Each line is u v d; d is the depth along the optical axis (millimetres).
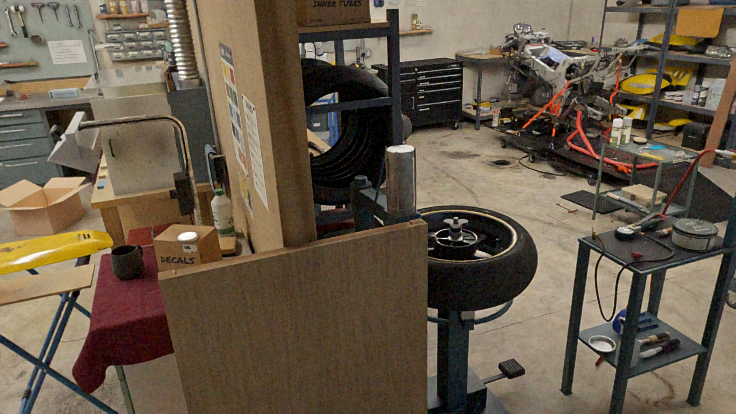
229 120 1988
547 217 4263
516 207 4475
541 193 4740
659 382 2512
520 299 3195
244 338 1324
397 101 2187
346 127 2856
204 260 1742
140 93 3020
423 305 1503
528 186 4912
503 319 3015
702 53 5377
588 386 2503
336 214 2282
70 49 5376
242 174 1915
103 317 1596
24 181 4615
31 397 2128
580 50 6685
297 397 1453
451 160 5720
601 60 4852
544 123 5727
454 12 6796
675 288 3242
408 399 1615
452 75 6516
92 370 1536
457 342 2183
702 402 2390
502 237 2090
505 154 5833
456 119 6785
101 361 1570
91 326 1555
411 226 1392
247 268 1258
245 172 1808
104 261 1925
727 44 5522
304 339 1392
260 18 1108
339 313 1404
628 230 2149
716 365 2607
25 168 5087
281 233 1310
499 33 7144
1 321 3223
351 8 2000
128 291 1728
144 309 1625
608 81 7032
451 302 1809
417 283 1466
